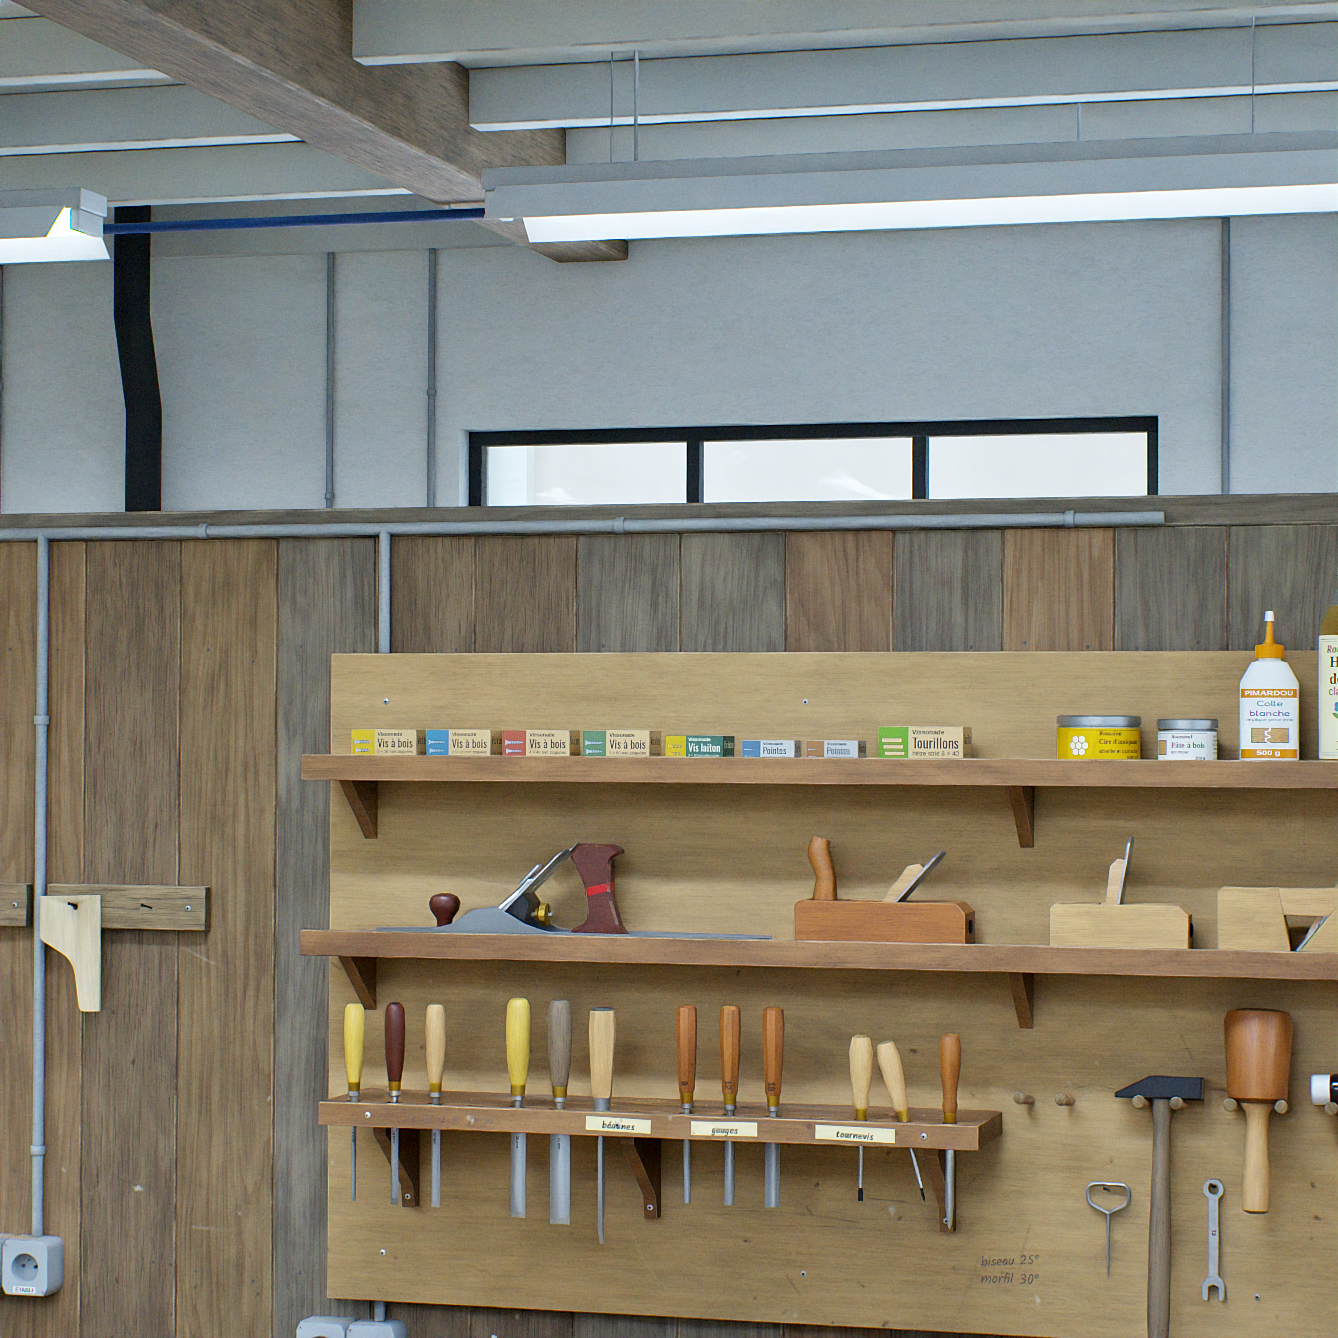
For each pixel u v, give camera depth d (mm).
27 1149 4458
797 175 5363
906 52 5554
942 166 5303
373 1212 4276
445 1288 4247
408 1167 4219
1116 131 6038
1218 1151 3978
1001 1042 4054
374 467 6904
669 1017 4172
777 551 4188
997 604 4108
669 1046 4171
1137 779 3888
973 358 6557
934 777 3955
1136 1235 4003
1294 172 5103
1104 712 4028
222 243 6968
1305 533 4006
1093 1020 4024
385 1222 4272
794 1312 4119
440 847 4262
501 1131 4051
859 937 4011
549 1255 4209
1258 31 5392
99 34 4597
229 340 7002
